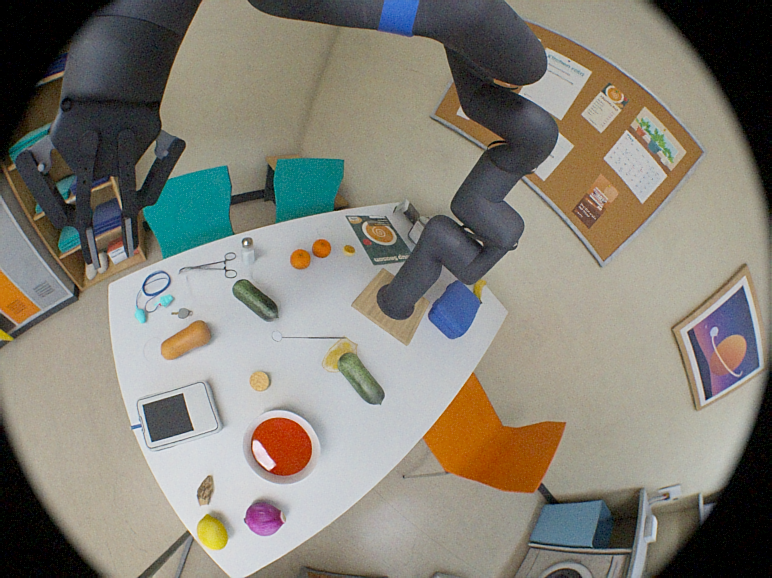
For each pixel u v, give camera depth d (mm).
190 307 426
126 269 892
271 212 1754
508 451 649
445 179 949
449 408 845
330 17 99
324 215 824
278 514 237
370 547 634
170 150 97
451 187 946
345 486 345
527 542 731
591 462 710
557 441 525
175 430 253
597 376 676
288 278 598
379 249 820
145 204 104
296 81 1085
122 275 858
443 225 440
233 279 523
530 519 877
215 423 303
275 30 649
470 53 125
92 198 559
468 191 362
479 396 933
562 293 743
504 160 288
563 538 546
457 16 81
